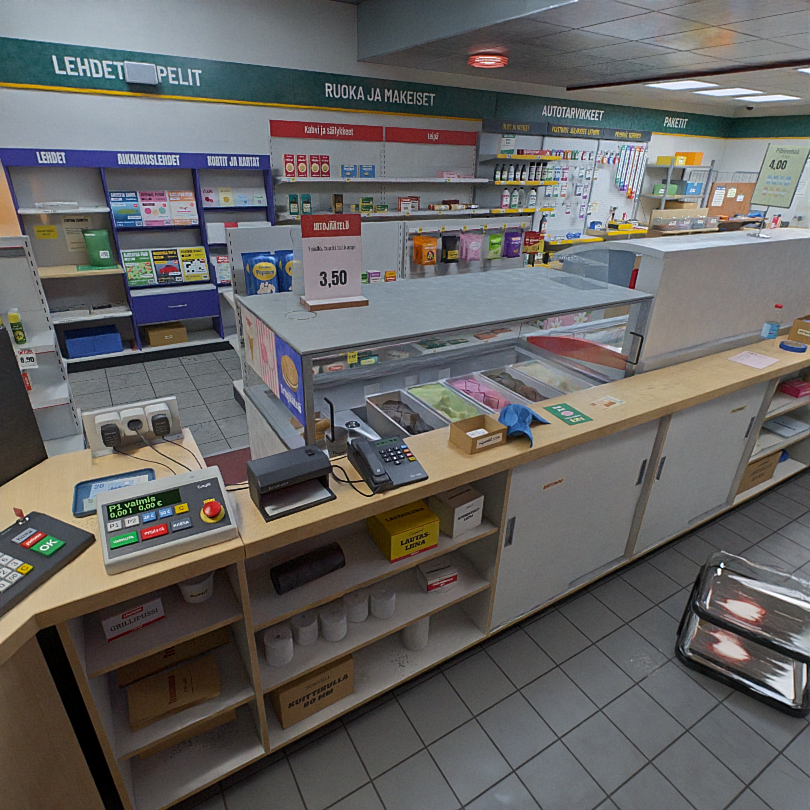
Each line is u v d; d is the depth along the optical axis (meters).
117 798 1.525
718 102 7.232
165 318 4.548
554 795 1.565
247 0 4.283
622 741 1.717
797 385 2.798
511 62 4.717
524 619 2.148
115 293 4.600
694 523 2.572
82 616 1.274
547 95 6.137
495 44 3.993
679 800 1.563
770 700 1.825
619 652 2.028
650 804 1.551
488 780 1.598
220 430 3.544
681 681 1.922
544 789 1.579
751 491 2.850
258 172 4.820
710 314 2.394
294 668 1.514
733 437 2.474
